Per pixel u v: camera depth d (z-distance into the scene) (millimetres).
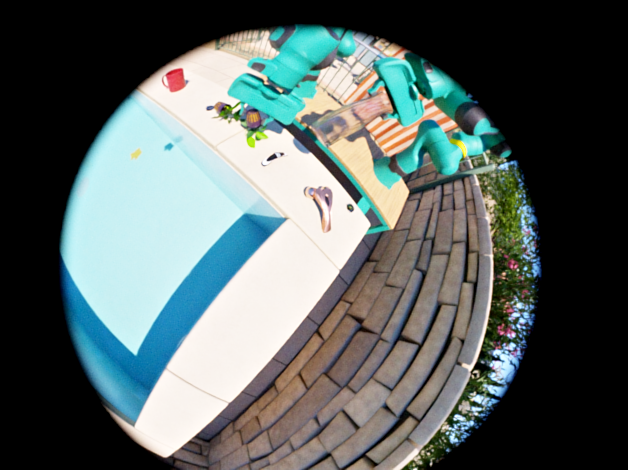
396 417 304
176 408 261
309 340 1016
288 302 417
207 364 325
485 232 400
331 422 443
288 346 966
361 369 579
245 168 358
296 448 396
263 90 189
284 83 169
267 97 216
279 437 488
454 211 676
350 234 498
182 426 252
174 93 204
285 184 405
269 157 359
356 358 650
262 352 388
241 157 351
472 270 416
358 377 555
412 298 648
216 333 340
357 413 411
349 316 915
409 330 541
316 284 450
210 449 535
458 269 490
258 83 169
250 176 367
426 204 995
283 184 402
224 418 754
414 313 577
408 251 868
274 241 398
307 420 516
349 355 695
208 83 253
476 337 259
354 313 899
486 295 296
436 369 331
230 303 356
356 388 519
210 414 309
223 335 347
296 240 422
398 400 350
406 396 341
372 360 574
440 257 627
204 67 488
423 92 119
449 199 774
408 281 723
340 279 1116
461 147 235
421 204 1059
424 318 518
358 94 744
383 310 739
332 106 512
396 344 554
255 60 107
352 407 448
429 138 301
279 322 407
